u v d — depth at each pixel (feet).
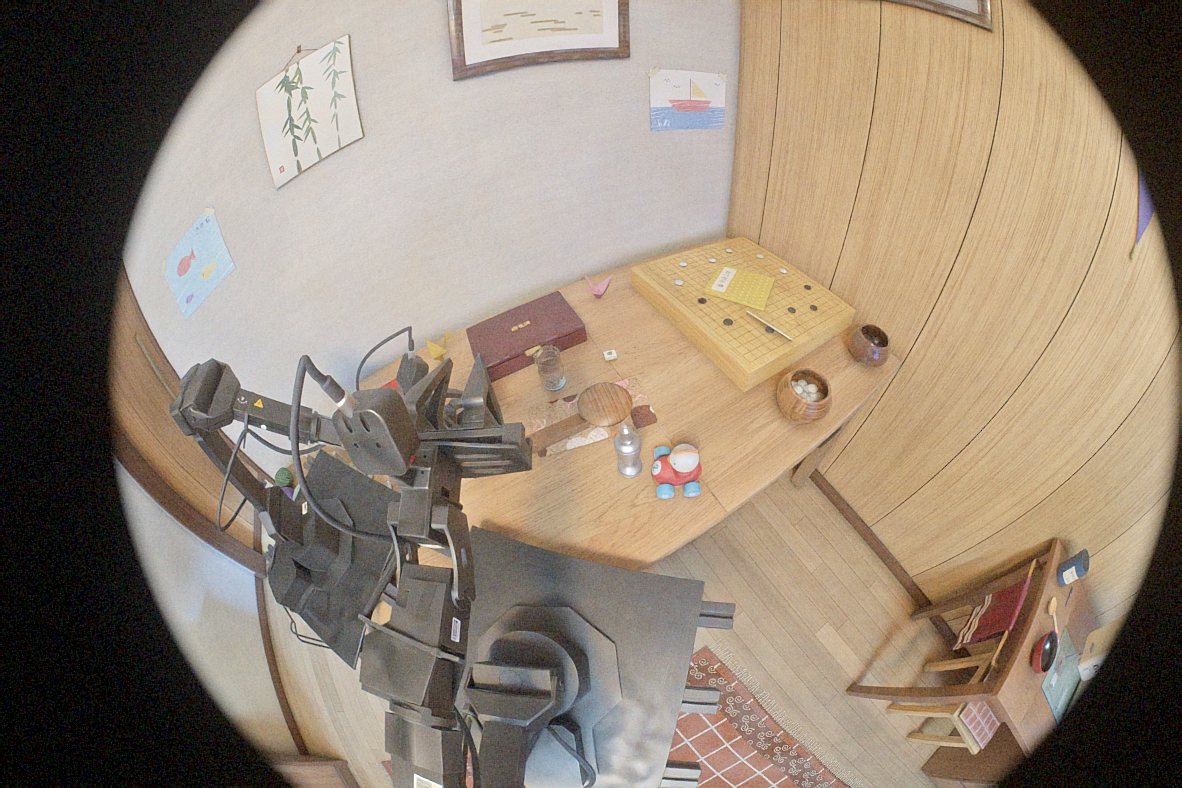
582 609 1.360
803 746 1.968
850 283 2.861
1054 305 1.055
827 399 2.024
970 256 1.640
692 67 2.347
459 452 0.751
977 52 0.599
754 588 3.557
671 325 2.899
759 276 3.001
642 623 1.317
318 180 1.377
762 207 3.395
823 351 2.681
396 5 0.779
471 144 2.003
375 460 0.517
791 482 4.499
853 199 2.395
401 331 1.260
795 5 1.501
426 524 0.600
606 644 1.224
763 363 2.308
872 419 3.212
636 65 2.141
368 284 2.187
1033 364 1.360
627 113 2.469
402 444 0.529
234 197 0.838
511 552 1.538
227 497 2.521
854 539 3.818
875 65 1.417
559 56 1.759
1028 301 1.277
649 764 0.806
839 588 3.395
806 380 2.324
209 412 0.485
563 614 1.315
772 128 2.693
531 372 2.574
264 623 1.923
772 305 2.752
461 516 0.692
